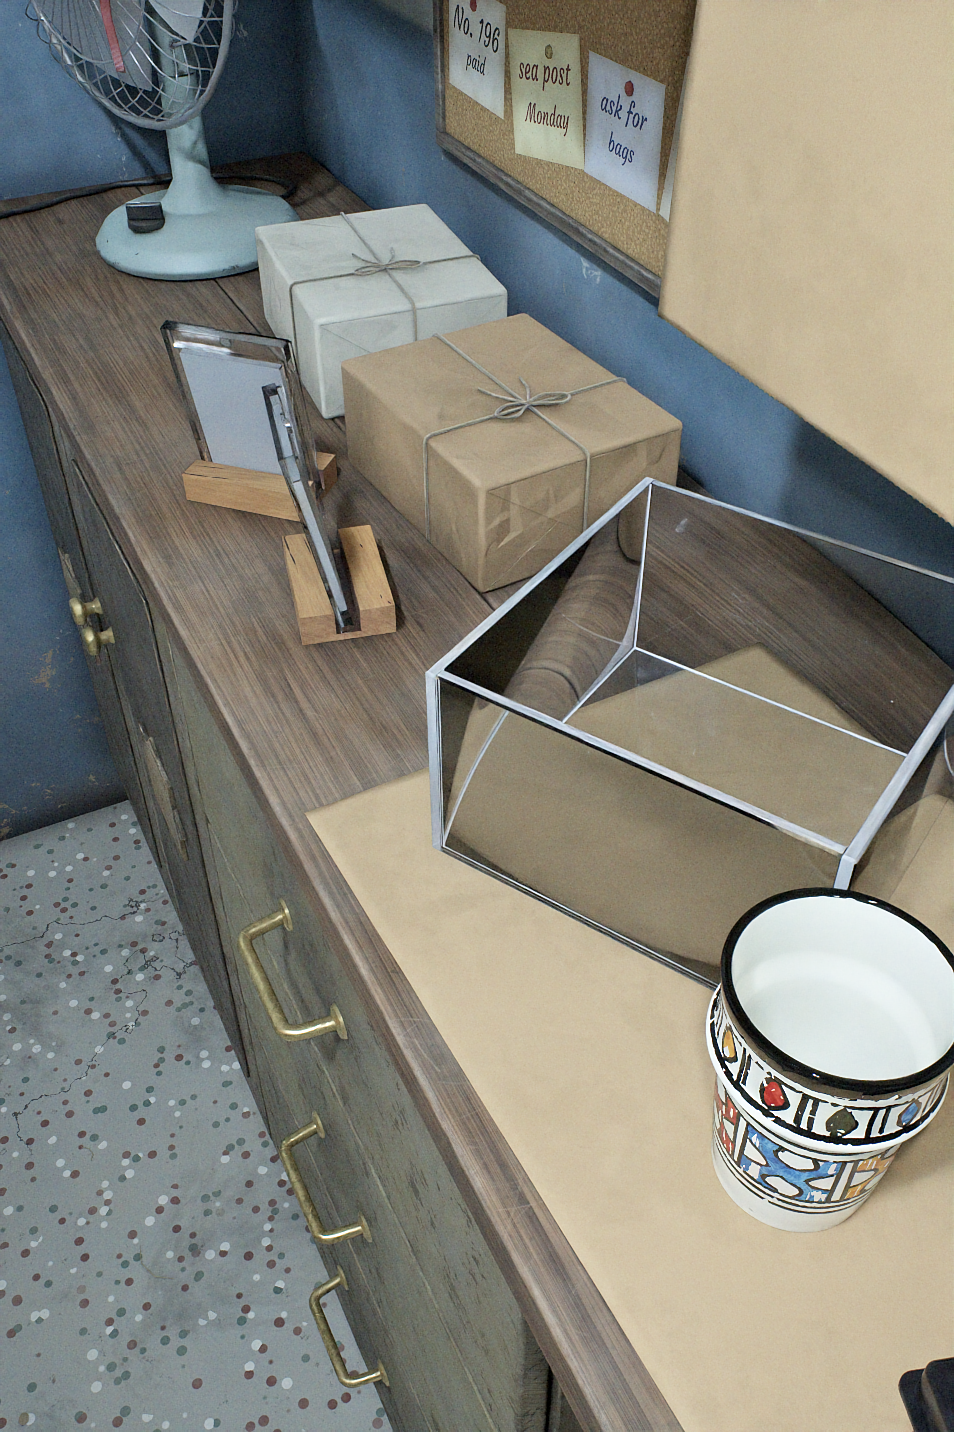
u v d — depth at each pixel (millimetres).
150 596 859
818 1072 418
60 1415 1264
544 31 905
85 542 1249
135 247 1170
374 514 885
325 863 647
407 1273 815
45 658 1684
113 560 1055
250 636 785
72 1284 1360
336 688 748
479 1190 517
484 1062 560
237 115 1386
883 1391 459
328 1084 878
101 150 1346
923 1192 515
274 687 749
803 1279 489
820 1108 430
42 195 1334
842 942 488
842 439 467
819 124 435
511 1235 503
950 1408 433
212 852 1084
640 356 941
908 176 406
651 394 943
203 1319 1332
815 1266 493
